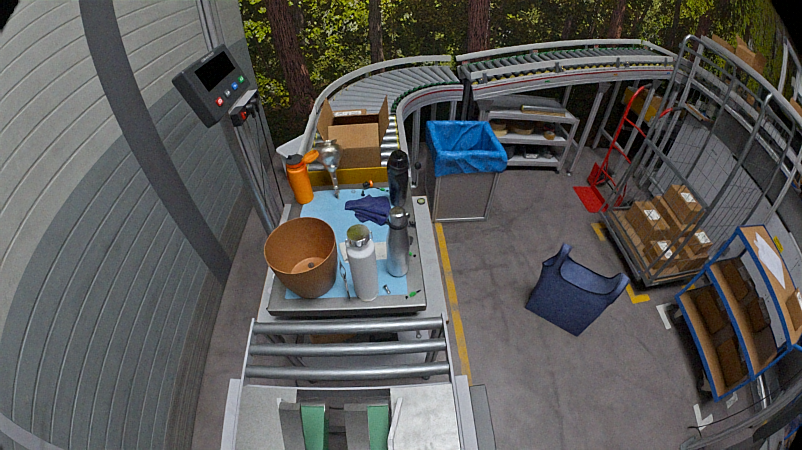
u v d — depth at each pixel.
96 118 0.776
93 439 0.591
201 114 0.565
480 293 1.872
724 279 1.197
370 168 1.267
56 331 0.573
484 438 0.648
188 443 1.186
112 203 0.925
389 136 1.515
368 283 0.826
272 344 0.812
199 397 1.398
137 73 0.972
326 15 2.037
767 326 0.855
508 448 1.253
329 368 0.769
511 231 2.219
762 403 0.807
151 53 1.035
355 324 0.855
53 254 0.603
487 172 1.948
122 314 0.947
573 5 1.917
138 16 0.853
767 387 0.846
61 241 0.646
